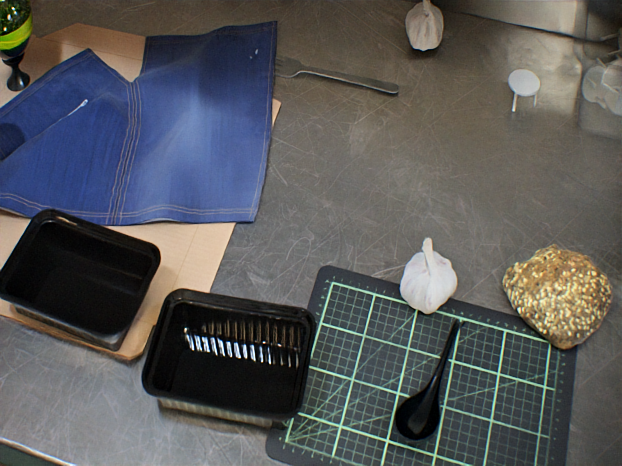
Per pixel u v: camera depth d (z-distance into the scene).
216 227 1.159
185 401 0.967
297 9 1.413
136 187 1.202
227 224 1.160
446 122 1.249
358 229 1.147
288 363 1.033
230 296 1.045
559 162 1.193
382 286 1.089
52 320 1.071
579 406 0.979
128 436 0.994
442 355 1.006
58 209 1.186
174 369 1.041
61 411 1.017
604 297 1.029
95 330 1.033
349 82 1.308
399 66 1.322
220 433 0.990
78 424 1.006
